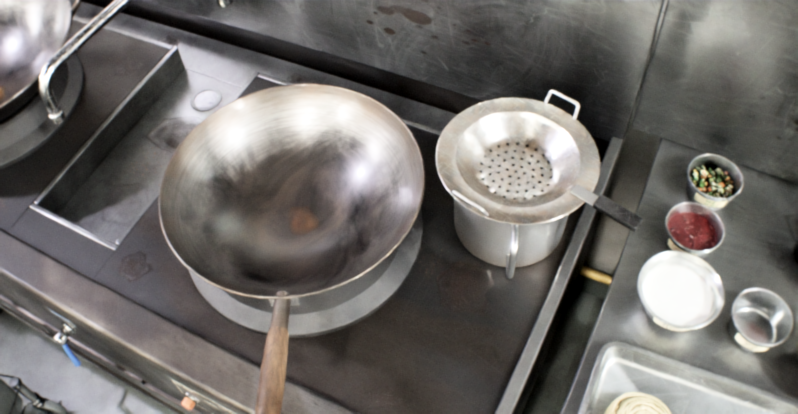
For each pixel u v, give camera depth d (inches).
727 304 39.04
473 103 54.03
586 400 35.48
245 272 41.84
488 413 38.33
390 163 44.74
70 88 55.44
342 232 44.58
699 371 35.75
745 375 36.43
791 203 42.67
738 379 36.34
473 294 42.75
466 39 48.40
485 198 38.77
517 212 38.04
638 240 42.08
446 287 43.17
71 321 49.21
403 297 43.00
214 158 45.98
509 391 38.49
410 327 41.79
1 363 79.05
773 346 36.15
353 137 46.62
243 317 42.34
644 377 36.98
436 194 47.31
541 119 41.98
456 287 43.12
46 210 49.11
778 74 38.17
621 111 46.52
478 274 43.52
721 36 38.34
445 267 44.00
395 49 52.54
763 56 37.84
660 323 37.59
